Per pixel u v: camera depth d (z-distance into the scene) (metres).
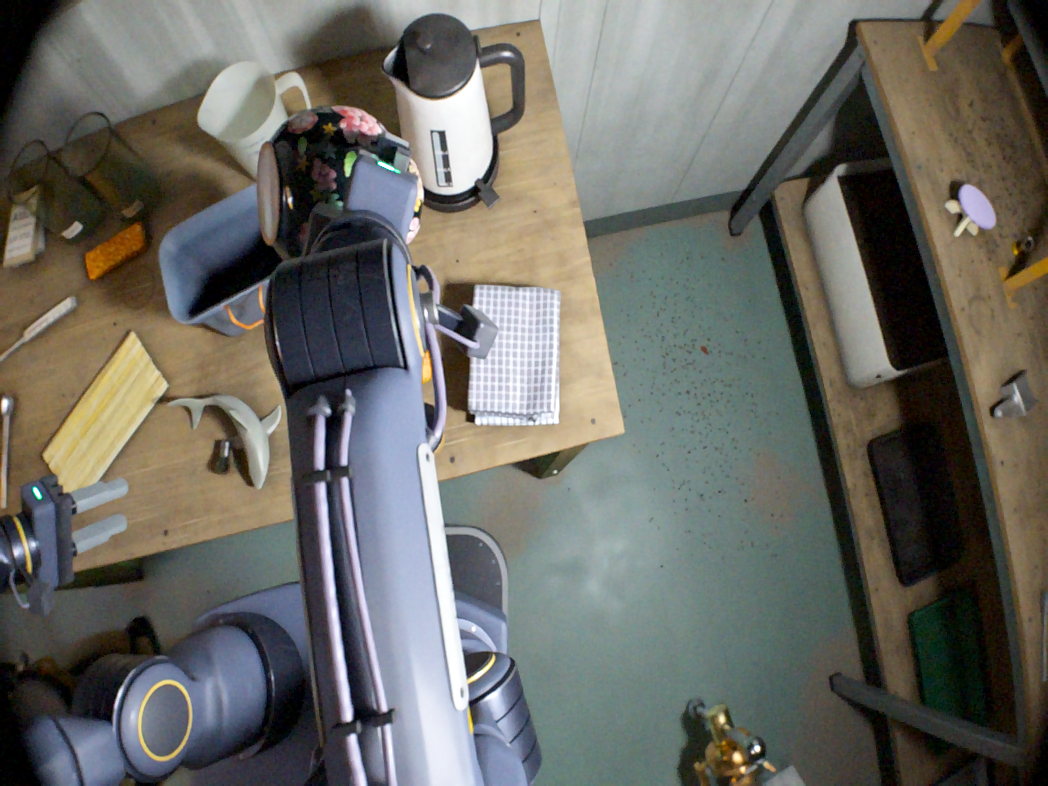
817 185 1.713
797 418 1.826
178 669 0.531
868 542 1.527
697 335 1.850
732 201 1.887
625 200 1.702
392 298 0.253
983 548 1.549
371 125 0.452
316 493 0.216
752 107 1.392
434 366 0.276
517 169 0.918
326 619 0.207
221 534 0.786
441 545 0.245
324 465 0.223
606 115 1.294
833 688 1.664
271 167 0.434
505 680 0.513
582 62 1.112
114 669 0.492
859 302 1.488
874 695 1.451
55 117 0.814
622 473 1.753
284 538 1.646
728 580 1.720
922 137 1.058
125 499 0.782
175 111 0.896
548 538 1.703
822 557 1.752
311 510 0.228
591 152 1.420
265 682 0.631
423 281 0.873
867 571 1.512
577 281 0.892
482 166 0.857
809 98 1.401
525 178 0.916
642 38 1.085
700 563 1.723
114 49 0.758
